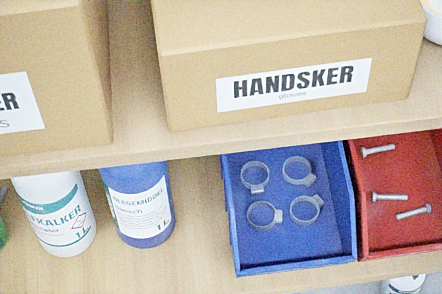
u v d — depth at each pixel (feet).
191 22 2.428
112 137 2.651
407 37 2.474
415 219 3.816
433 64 2.825
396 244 3.749
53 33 2.210
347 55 2.503
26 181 3.251
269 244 3.767
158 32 2.412
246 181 3.949
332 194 3.861
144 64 2.851
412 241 3.755
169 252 3.771
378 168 3.970
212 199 3.916
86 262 3.751
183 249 3.778
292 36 2.398
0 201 3.901
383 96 2.706
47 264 3.749
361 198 3.454
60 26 2.192
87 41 2.258
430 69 2.813
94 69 2.360
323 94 2.644
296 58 2.478
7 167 2.644
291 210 3.859
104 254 3.772
